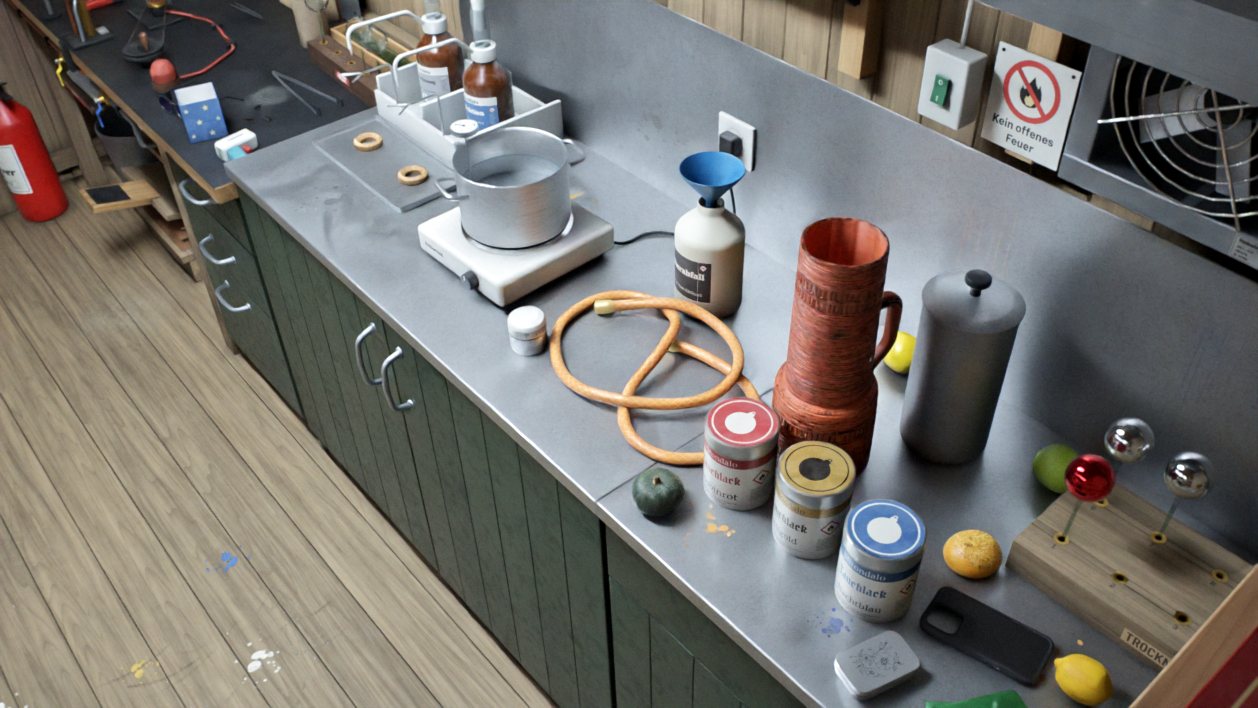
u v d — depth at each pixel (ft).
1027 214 4.874
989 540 4.677
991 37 4.792
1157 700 1.441
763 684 4.594
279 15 9.674
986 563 4.612
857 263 4.688
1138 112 4.183
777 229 6.283
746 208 6.417
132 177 11.035
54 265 11.287
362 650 7.700
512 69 7.766
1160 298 4.534
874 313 4.532
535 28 7.297
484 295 6.209
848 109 5.433
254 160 7.381
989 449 5.244
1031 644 4.363
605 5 6.589
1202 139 4.078
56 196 11.863
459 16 8.338
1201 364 4.521
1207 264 4.299
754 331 5.938
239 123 8.180
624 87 6.816
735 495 4.900
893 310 4.836
